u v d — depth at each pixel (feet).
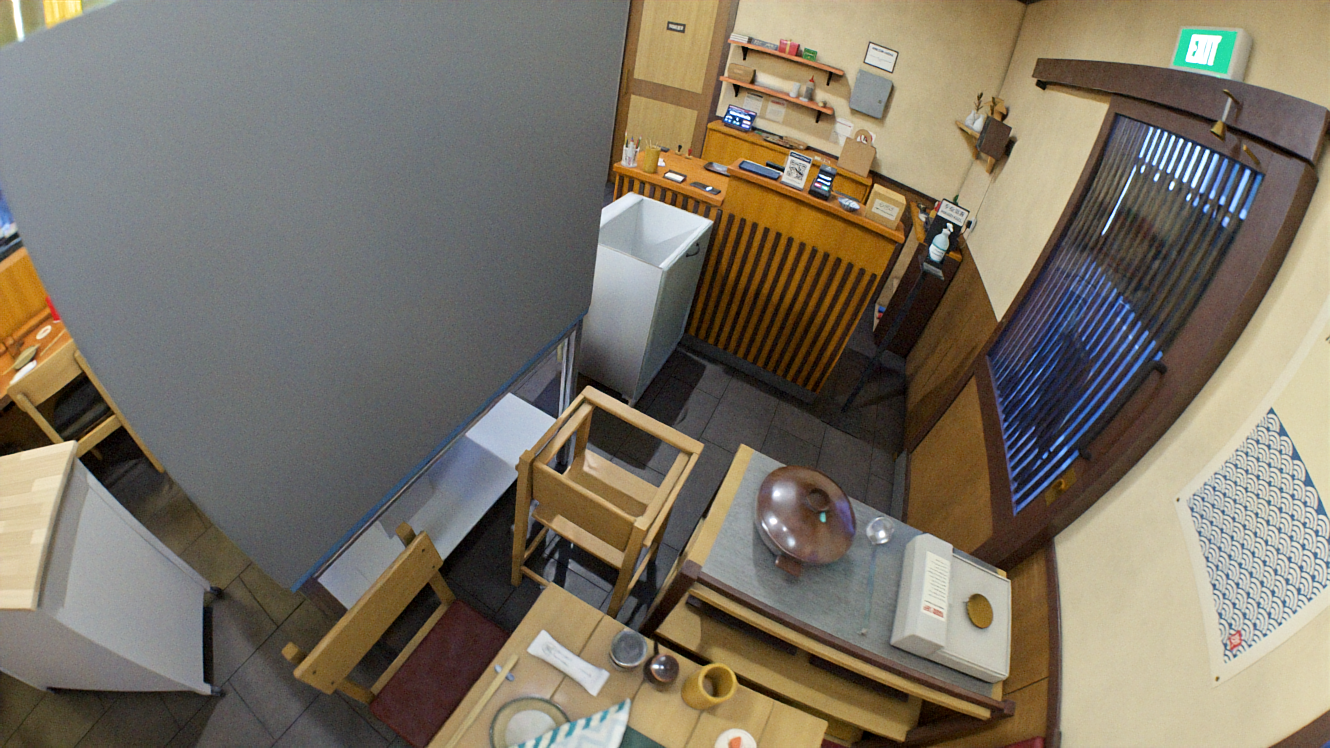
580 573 5.359
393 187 1.974
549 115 2.758
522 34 2.185
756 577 2.908
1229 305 1.125
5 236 3.358
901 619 2.536
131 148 0.871
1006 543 3.117
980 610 2.425
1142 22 1.990
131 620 2.438
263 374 1.715
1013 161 5.968
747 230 6.940
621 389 7.223
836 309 6.817
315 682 2.169
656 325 6.318
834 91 9.475
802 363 7.639
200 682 3.067
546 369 7.937
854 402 8.183
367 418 2.465
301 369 1.908
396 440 2.790
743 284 7.500
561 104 2.809
